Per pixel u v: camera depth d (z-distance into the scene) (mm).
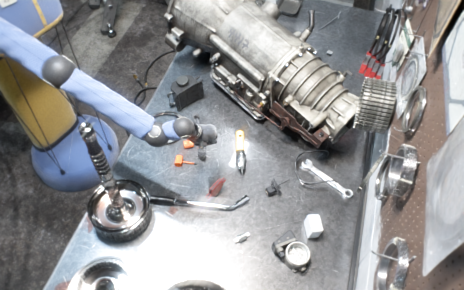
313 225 1639
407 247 952
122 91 3286
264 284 1571
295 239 1611
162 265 1596
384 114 1477
